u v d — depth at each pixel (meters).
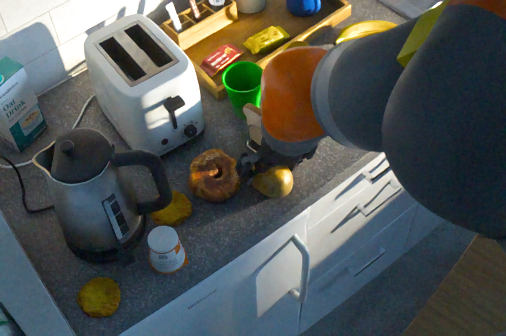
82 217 1.080
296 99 0.847
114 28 1.325
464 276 1.075
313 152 1.107
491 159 0.468
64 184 1.038
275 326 1.482
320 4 1.392
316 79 0.744
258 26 1.481
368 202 1.381
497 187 0.479
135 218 1.142
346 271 1.572
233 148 1.272
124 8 1.497
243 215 1.162
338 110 0.691
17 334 1.229
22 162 1.388
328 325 1.820
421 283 1.821
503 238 0.525
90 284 1.133
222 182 1.184
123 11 1.501
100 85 1.301
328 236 1.373
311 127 0.873
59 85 1.525
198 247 1.141
